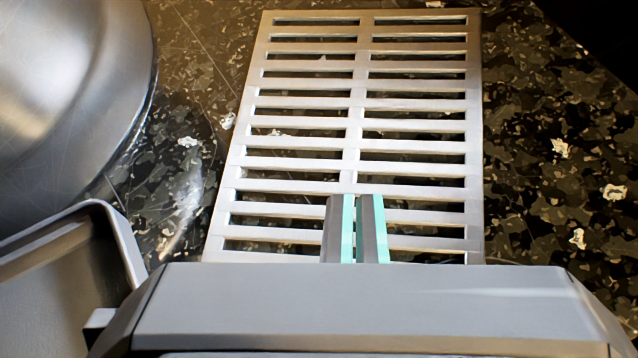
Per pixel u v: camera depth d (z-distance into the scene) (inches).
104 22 11.02
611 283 8.37
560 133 9.75
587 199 9.08
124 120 10.76
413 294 4.40
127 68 11.07
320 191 9.64
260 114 10.81
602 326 4.24
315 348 3.99
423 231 9.15
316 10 11.88
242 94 11.12
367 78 10.82
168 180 10.30
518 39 10.92
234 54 11.70
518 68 10.57
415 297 4.37
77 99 10.11
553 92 10.20
